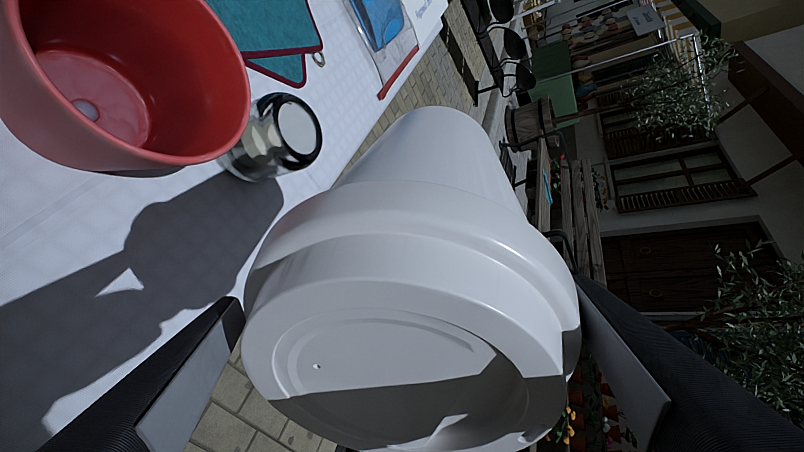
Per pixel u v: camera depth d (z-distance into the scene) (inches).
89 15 7.96
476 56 160.84
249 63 13.59
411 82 96.43
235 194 12.42
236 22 13.19
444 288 2.50
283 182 14.41
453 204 2.88
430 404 3.53
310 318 2.92
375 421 3.86
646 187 201.42
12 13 5.36
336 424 3.99
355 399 3.64
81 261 8.56
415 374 3.22
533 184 217.35
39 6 6.93
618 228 179.63
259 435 43.80
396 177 3.54
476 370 3.10
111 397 2.71
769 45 201.69
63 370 8.03
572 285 3.30
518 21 259.42
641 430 2.68
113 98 9.35
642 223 175.71
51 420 7.76
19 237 7.72
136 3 7.96
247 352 3.32
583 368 136.56
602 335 3.17
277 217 13.87
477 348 2.86
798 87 168.64
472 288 2.57
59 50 8.52
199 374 3.17
